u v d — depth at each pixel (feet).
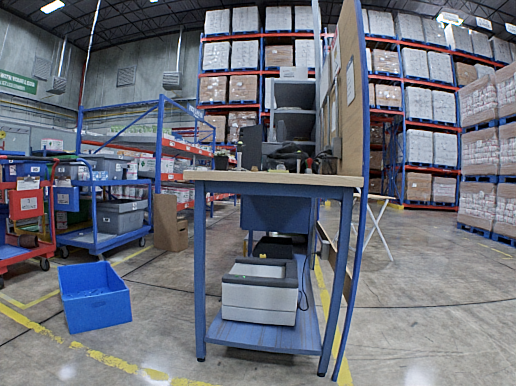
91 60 44.122
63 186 6.789
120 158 9.234
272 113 8.325
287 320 3.963
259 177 3.177
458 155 25.763
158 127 10.294
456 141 26.940
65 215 8.815
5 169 5.669
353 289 3.048
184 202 13.552
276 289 3.959
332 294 3.232
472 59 24.406
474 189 13.527
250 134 4.503
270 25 29.070
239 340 3.598
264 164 4.859
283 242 7.819
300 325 4.025
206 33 30.714
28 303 4.563
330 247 5.111
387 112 27.372
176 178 12.215
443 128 25.970
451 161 25.897
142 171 10.840
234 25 29.919
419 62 25.594
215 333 3.763
